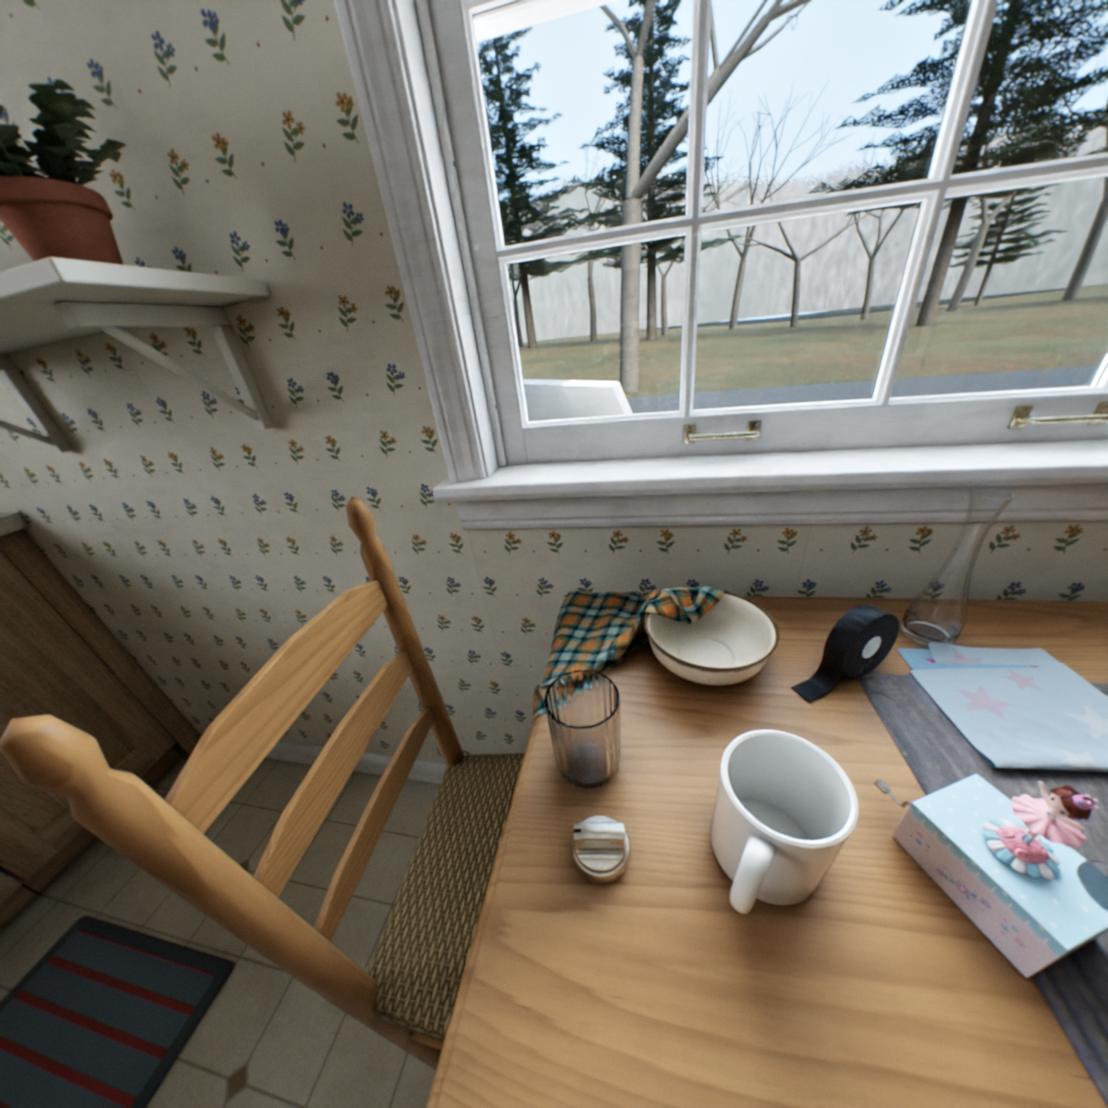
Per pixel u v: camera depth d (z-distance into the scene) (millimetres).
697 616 509
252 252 532
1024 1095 200
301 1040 738
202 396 664
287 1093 682
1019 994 230
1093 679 409
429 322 527
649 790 368
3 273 356
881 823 320
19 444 802
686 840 328
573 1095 219
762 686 456
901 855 299
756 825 246
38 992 828
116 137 488
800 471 520
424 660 615
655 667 501
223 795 310
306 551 805
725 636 518
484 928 292
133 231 544
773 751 308
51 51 453
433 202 468
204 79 443
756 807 337
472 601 791
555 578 725
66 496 858
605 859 306
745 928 274
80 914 960
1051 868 237
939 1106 201
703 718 429
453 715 1003
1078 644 452
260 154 472
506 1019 248
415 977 479
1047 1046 212
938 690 418
